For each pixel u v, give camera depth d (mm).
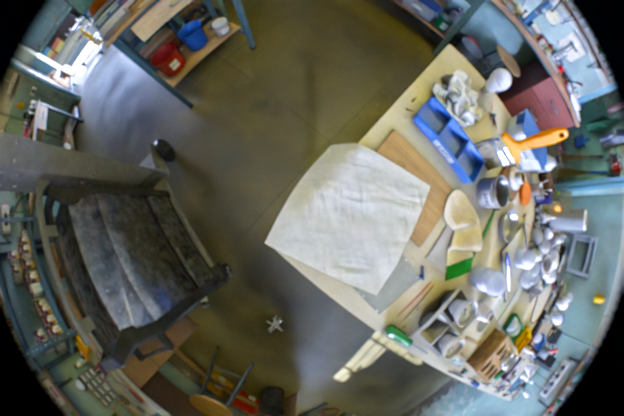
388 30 1132
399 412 1000
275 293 1064
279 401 876
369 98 1106
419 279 317
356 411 1011
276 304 1061
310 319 1057
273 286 1065
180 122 1105
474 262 317
